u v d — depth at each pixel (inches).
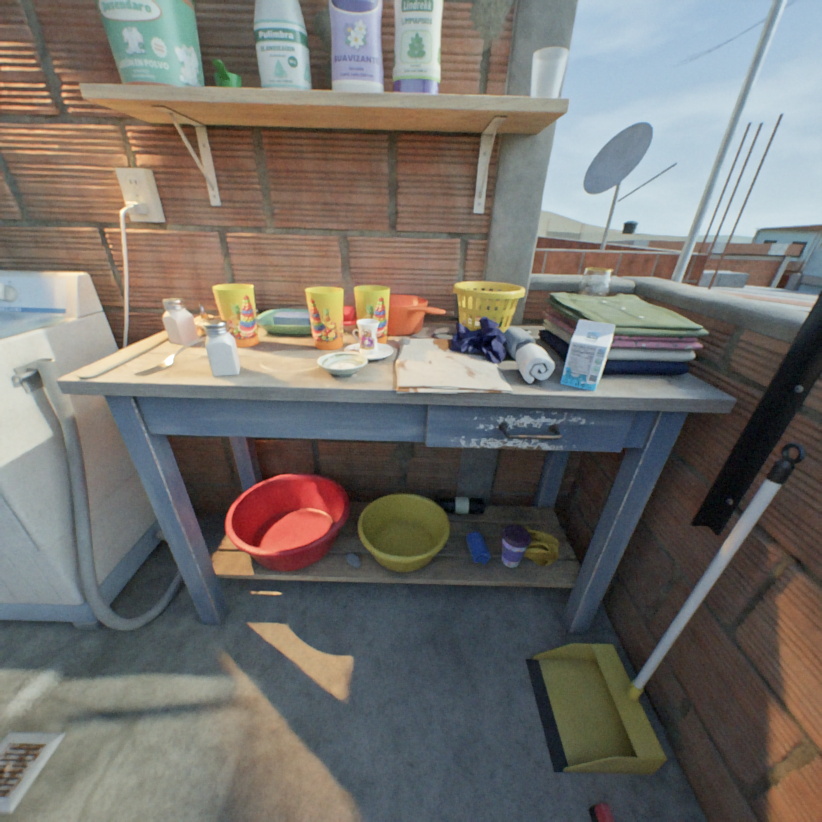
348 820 28.84
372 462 52.72
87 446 38.37
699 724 30.31
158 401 28.11
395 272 39.93
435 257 39.12
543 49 30.68
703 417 30.82
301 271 40.08
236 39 30.95
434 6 26.59
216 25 30.54
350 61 27.60
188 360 29.32
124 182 35.00
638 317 27.74
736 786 26.96
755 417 24.70
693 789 30.68
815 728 21.82
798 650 22.91
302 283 40.62
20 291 36.75
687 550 32.08
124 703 35.30
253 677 37.62
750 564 26.21
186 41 27.43
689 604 27.11
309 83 29.30
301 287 40.82
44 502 33.98
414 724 34.44
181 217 37.71
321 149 34.63
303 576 41.11
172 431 29.45
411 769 31.62
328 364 28.19
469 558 43.86
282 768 31.45
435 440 28.68
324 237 38.29
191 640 40.70
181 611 43.64
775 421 24.50
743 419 27.13
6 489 30.75
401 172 35.41
